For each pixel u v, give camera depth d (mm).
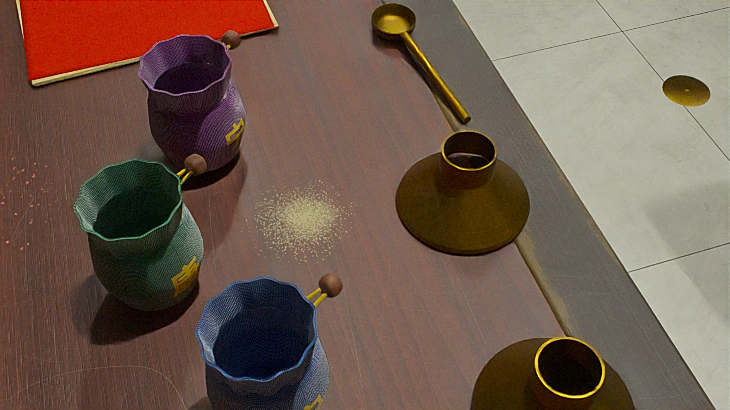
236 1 704
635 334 495
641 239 1490
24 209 565
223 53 549
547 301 513
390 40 668
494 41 1853
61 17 693
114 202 497
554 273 524
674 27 1877
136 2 705
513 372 453
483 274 526
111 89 642
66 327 504
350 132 609
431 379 478
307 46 673
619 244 1484
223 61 553
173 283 480
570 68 1791
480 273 526
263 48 672
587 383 476
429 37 677
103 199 482
